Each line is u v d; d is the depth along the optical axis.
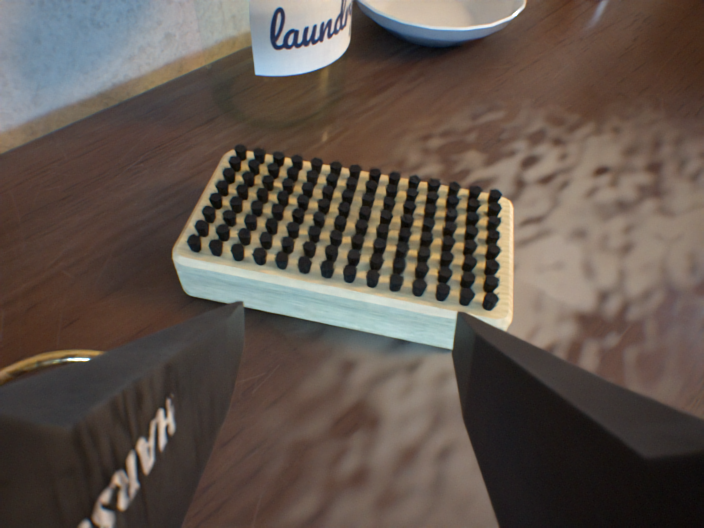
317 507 0.153
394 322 0.184
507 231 0.194
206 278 0.187
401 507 0.154
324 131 0.263
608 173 0.252
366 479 0.159
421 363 0.184
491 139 0.265
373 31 0.326
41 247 0.209
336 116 0.271
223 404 0.092
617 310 0.202
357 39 0.319
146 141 0.251
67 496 0.051
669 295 0.208
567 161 0.257
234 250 0.176
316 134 0.261
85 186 0.231
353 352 0.186
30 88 0.261
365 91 0.286
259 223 0.191
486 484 0.086
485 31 0.291
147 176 0.237
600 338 0.194
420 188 0.206
